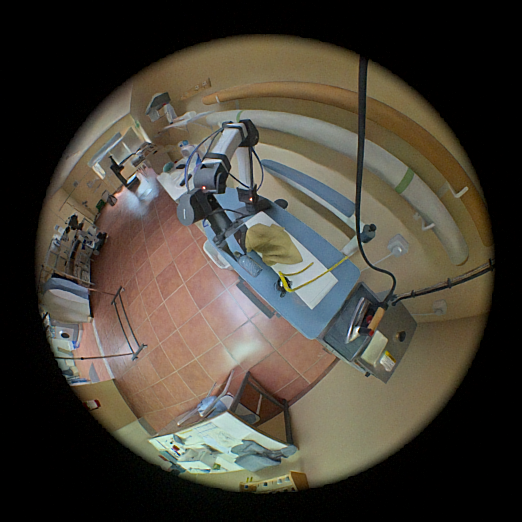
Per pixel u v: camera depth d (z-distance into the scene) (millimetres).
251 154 367
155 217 1969
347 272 538
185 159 1104
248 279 555
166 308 1399
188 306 1402
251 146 345
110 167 1556
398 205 319
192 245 1675
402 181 195
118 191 3040
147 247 1744
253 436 361
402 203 298
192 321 1341
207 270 1540
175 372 1105
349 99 124
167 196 2150
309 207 752
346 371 815
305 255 573
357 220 333
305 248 584
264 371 1129
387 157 191
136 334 1261
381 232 470
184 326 1321
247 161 403
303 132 306
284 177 550
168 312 1382
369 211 456
